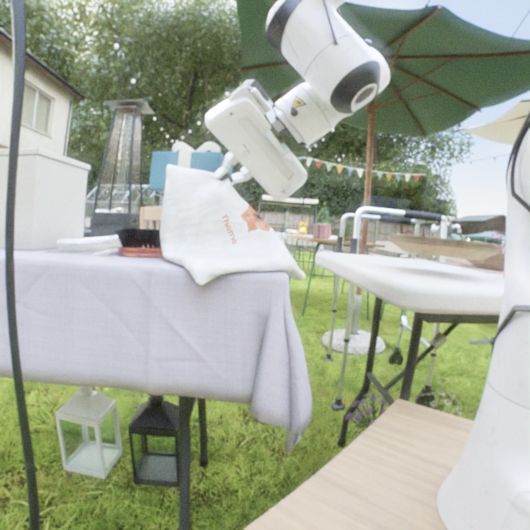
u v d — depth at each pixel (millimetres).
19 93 254
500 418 227
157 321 447
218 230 527
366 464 346
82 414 870
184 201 523
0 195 525
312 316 3222
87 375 440
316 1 354
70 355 438
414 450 370
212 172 566
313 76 392
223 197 518
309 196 14406
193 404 749
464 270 876
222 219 522
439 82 2206
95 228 3359
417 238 617
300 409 459
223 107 454
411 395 1623
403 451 369
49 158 557
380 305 985
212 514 791
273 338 455
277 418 449
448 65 1955
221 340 456
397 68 2254
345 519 262
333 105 421
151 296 449
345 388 1698
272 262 482
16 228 533
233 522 778
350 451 373
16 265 434
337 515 267
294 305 3662
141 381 443
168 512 789
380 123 3099
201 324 455
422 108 2683
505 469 212
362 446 383
